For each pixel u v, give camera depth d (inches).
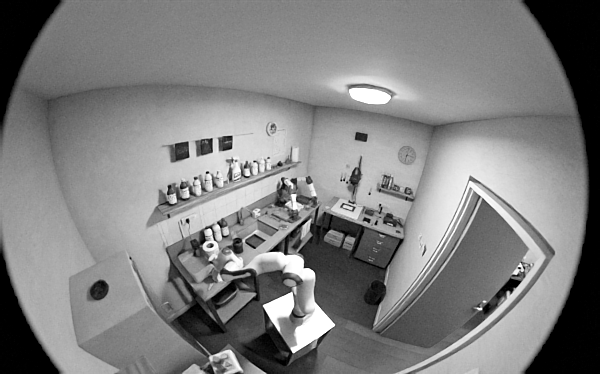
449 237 35.08
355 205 114.38
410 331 47.06
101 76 14.67
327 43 16.28
